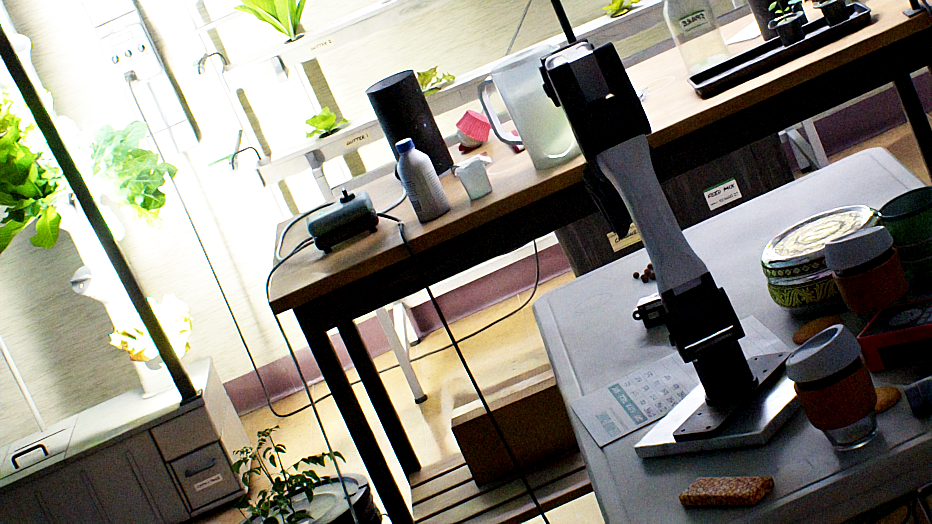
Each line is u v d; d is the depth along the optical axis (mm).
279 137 6680
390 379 6562
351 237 4522
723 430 3000
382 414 4979
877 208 3635
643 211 3084
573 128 3119
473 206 4399
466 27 6668
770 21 4457
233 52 6620
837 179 3856
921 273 3212
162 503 6094
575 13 6689
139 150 6171
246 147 6148
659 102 4558
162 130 6602
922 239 3192
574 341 3637
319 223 4500
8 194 6002
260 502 4873
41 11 6548
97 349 6751
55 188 6015
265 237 6732
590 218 6235
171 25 6589
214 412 6125
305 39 6256
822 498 2765
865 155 3915
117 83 6607
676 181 6237
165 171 6085
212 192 6693
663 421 3116
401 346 6227
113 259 5966
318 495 5030
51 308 6715
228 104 6572
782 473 2852
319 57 6646
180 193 6685
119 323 6156
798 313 3316
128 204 6032
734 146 4424
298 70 6647
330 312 4414
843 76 4417
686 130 4370
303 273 4455
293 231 4812
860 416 2810
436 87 6140
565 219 4421
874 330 3030
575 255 6255
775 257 3327
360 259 4377
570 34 4337
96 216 5940
